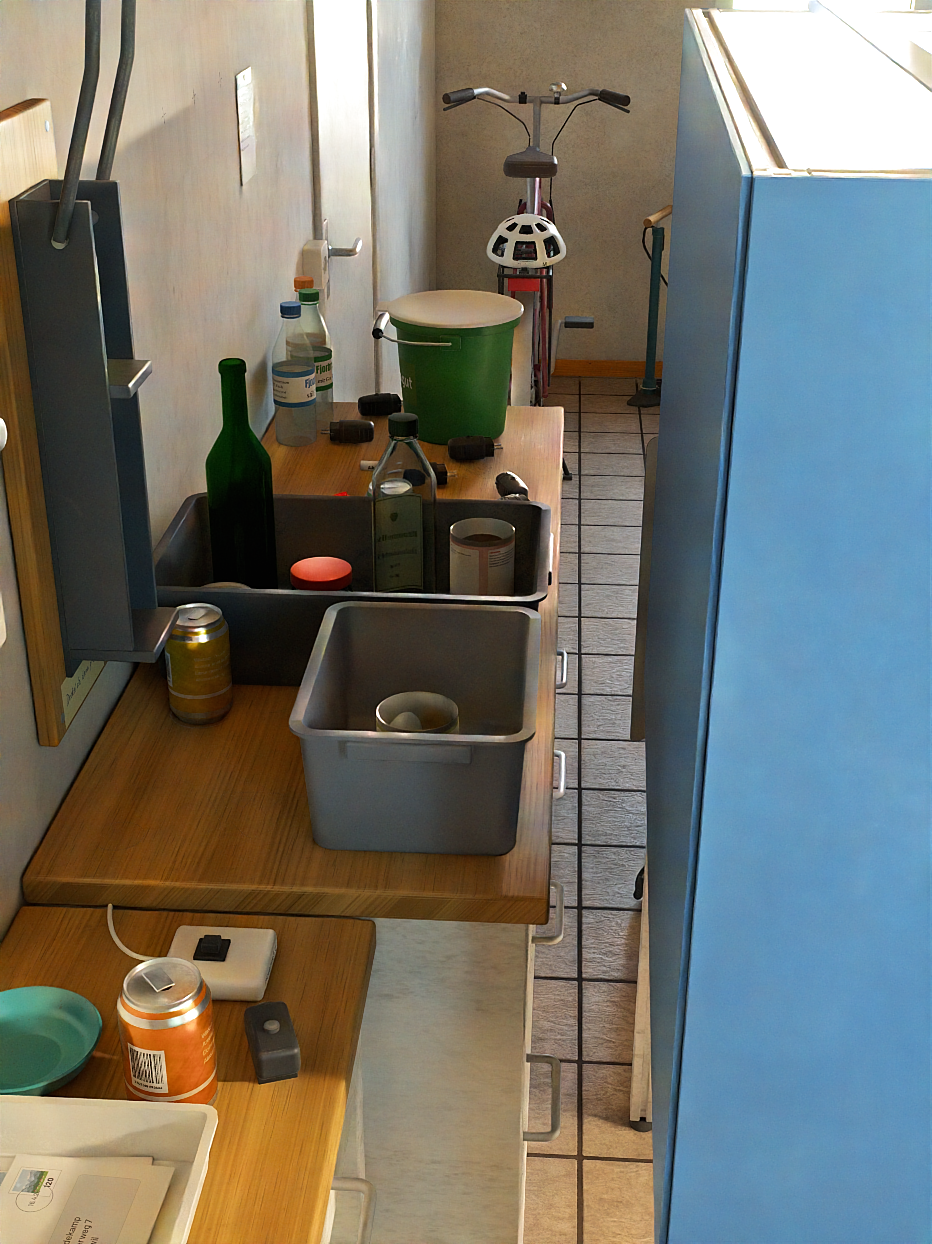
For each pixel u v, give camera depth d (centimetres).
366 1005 145.2
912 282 84.7
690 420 122.9
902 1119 109.3
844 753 97.4
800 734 97.1
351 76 338.6
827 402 87.9
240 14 223.6
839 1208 113.3
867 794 98.5
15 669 138.6
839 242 84.1
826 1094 109.0
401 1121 151.0
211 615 162.7
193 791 153.3
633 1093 234.6
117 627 143.7
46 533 139.5
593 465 498.1
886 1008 105.4
